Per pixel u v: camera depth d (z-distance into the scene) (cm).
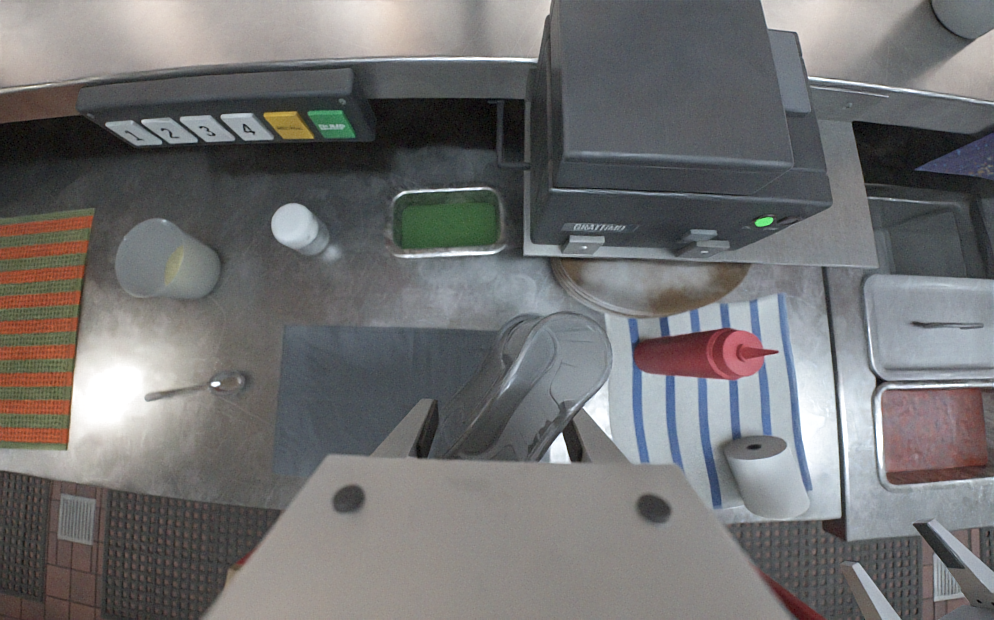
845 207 28.5
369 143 50.5
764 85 16.4
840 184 28.8
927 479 42.2
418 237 44.3
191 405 44.9
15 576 123.8
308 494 5.9
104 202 50.0
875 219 60.0
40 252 48.6
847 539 40.9
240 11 27.9
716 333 29.7
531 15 27.2
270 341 46.1
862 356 44.4
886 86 25.9
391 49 26.9
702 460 42.7
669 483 6.1
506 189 49.0
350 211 48.9
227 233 48.7
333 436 43.9
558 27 17.6
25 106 29.7
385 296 46.8
